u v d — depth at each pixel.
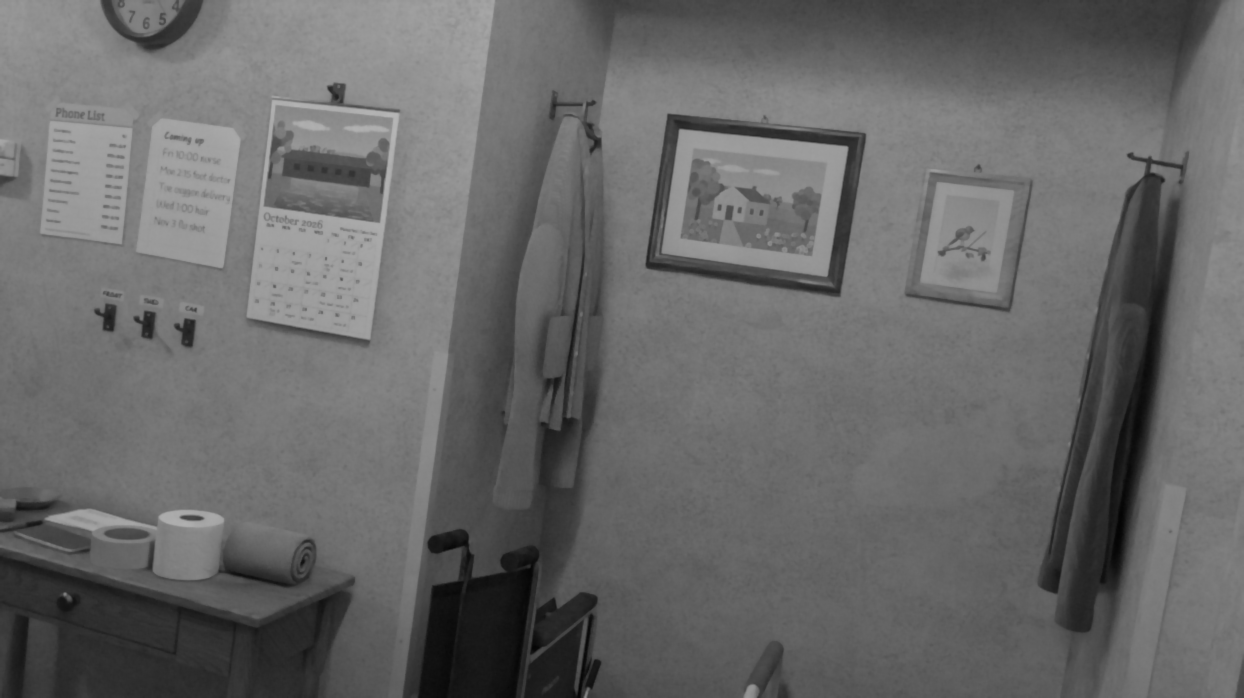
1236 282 1.586
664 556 2.544
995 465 2.311
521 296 2.100
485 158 2.001
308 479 2.082
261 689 2.130
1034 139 2.267
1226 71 1.698
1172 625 1.626
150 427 2.192
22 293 2.283
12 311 2.293
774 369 2.451
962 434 2.330
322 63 2.044
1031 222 2.274
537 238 2.115
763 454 2.464
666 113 2.509
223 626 1.807
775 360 2.449
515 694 1.879
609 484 2.581
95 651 2.253
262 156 2.091
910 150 2.345
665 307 2.525
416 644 2.058
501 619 1.836
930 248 2.332
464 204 1.963
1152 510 1.692
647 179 2.528
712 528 2.506
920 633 2.370
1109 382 1.803
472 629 1.784
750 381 2.468
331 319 2.042
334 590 1.966
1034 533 2.292
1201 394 1.604
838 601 2.423
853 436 2.401
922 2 2.328
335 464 2.062
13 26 2.268
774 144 2.427
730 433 2.486
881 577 2.392
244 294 2.113
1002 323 2.298
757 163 2.441
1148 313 1.847
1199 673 1.617
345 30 2.027
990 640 2.326
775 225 2.433
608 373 2.573
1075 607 1.816
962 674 2.346
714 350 2.492
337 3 2.030
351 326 2.029
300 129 2.050
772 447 2.458
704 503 2.510
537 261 2.098
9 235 2.289
